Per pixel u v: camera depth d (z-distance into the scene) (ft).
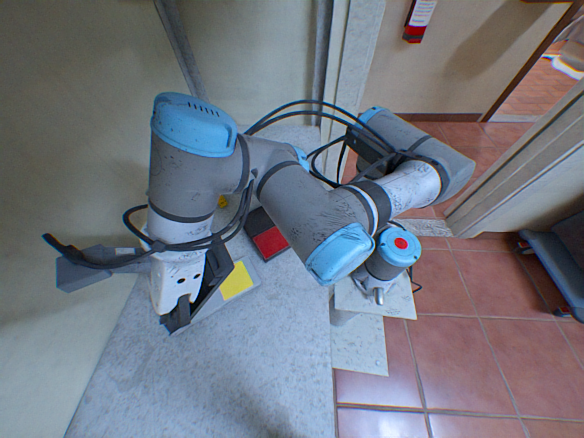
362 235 0.531
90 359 1.158
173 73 1.819
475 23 5.147
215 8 1.747
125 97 1.338
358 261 0.576
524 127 6.997
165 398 1.097
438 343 3.610
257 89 2.271
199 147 0.499
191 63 1.974
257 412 1.059
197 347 1.222
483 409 3.129
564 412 3.095
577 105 2.659
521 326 3.729
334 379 3.368
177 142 0.484
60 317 1.007
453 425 3.040
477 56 5.698
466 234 4.561
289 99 2.345
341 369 3.432
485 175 3.959
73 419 1.058
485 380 3.319
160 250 0.665
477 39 5.399
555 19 5.025
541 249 3.872
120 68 1.296
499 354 3.505
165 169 0.530
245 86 2.250
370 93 6.618
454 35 5.354
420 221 5.000
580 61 9.201
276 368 1.159
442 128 7.053
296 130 2.397
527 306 3.911
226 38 1.911
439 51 5.644
